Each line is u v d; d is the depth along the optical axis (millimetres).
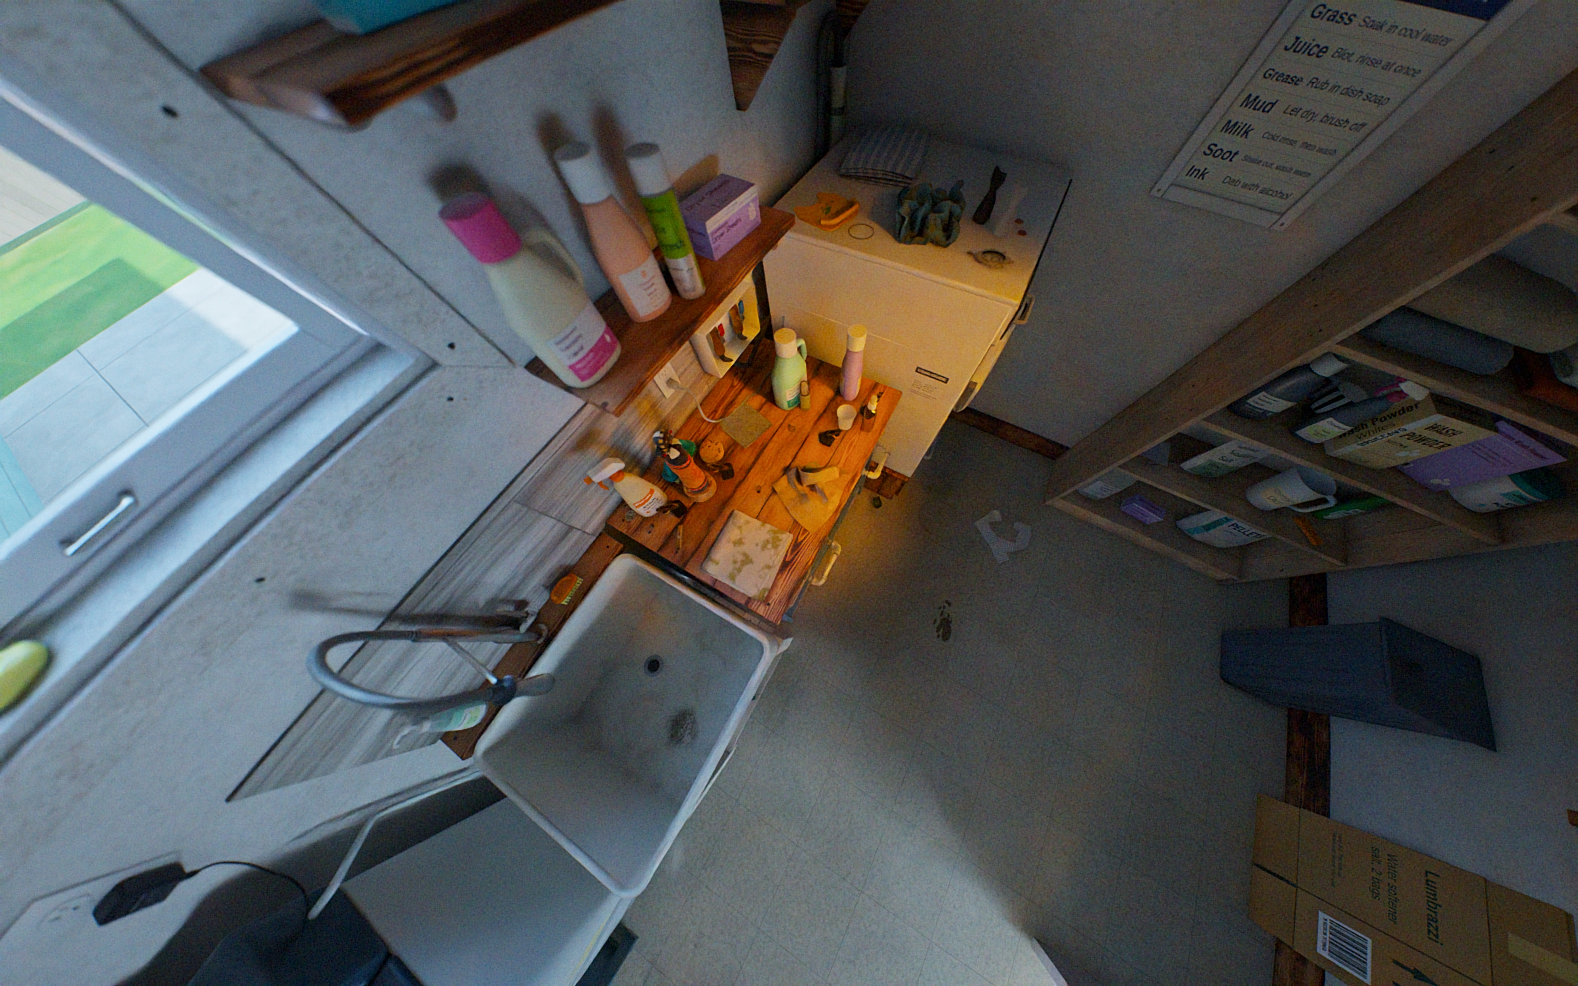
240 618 425
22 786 323
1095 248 1119
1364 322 721
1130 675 1554
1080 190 1020
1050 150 981
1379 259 732
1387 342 760
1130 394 1466
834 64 937
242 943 494
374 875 664
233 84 255
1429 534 1059
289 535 435
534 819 735
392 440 489
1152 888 1266
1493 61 543
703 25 615
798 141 998
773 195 1012
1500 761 931
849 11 870
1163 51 744
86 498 352
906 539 1847
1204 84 752
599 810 837
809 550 930
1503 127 581
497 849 844
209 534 389
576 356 538
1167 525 1703
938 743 1485
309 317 441
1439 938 874
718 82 695
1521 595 1016
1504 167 561
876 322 986
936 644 1640
